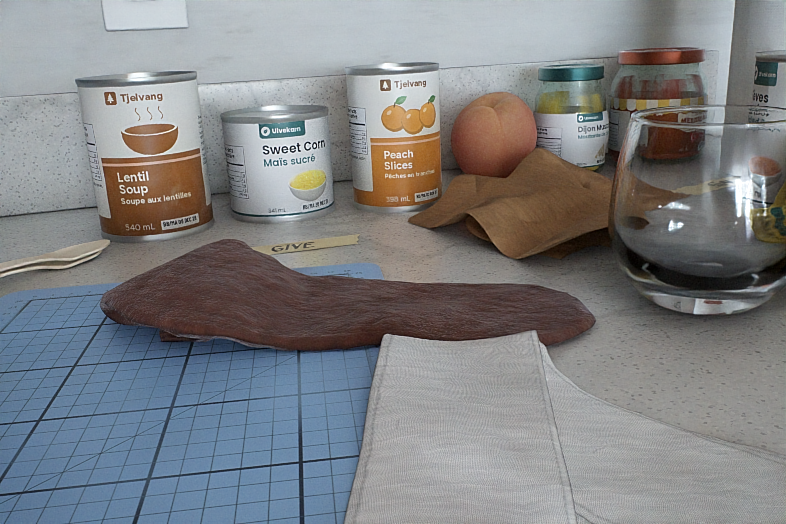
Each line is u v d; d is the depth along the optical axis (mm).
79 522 229
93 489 245
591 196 515
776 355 323
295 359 335
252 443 268
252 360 336
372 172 596
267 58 698
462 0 738
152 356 345
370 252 499
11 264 474
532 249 451
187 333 330
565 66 699
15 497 243
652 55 680
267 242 535
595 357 330
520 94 766
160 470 254
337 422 279
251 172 577
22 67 640
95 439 276
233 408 294
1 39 630
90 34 649
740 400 288
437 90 597
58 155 652
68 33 644
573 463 241
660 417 278
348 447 262
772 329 350
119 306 351
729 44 843
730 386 299
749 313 369
